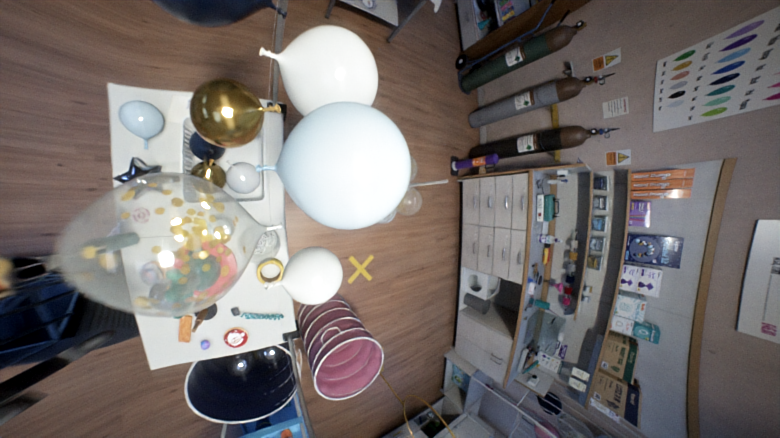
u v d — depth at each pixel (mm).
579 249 1700
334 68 281
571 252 1685
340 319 1190
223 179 574
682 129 1052
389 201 242
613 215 1431
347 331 1070
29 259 243
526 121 2111
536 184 1675
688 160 1040
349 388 1056
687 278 1052
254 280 702
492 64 1985
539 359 1970
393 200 248
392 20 1570
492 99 2459
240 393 913
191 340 575
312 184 208
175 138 541
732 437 1033
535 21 1661
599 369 1348
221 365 1017
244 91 251
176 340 547
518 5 1892
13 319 571
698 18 1023
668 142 1099
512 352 1782
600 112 1452
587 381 1368
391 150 219
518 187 1766
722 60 969
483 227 2127
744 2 954
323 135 198
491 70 2022
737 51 949
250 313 689
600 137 1484
